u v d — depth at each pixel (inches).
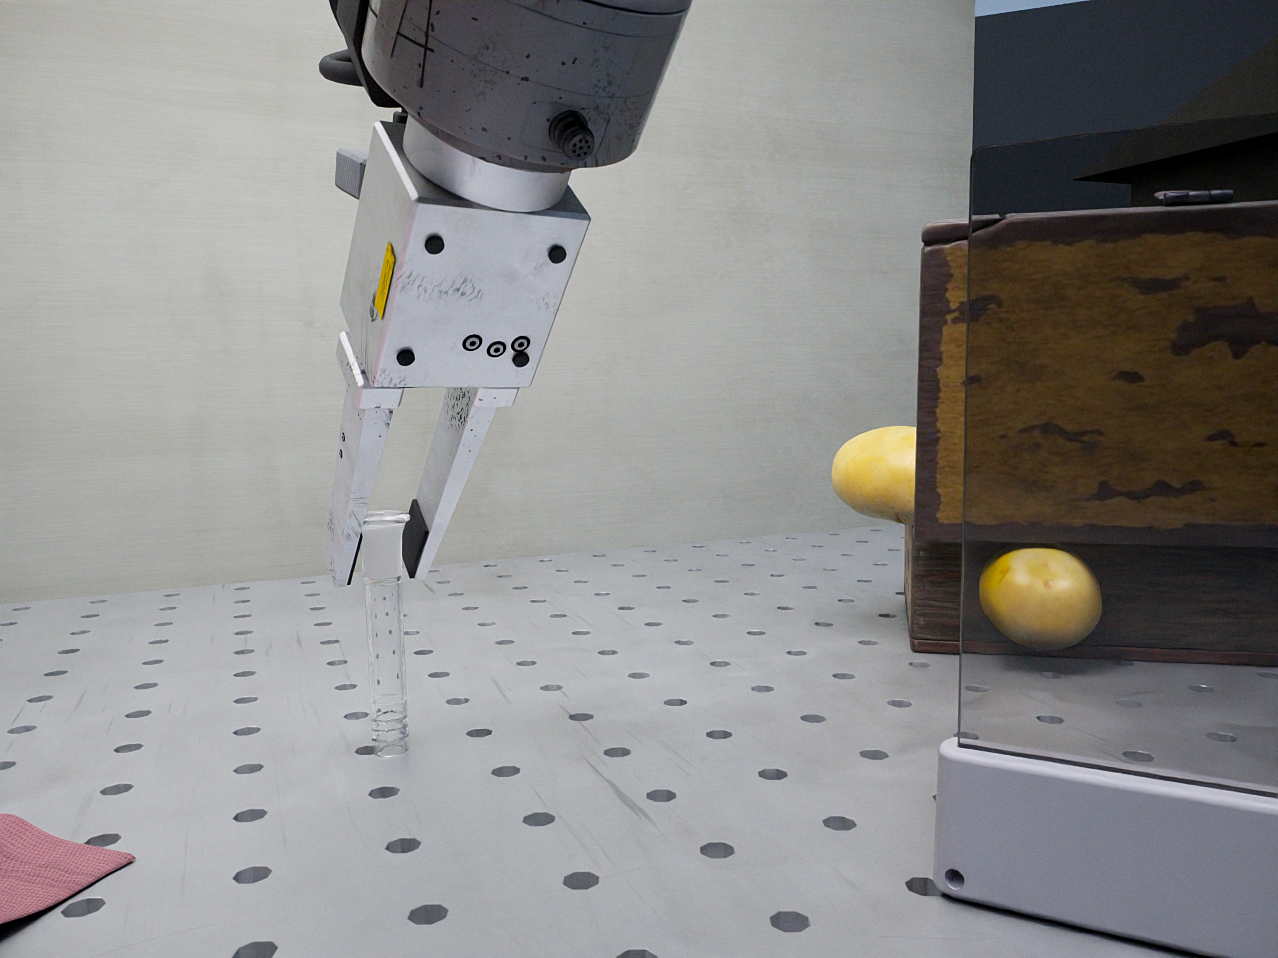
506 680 21.64
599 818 14.90
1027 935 11.66
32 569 32.15
